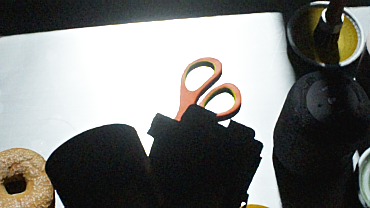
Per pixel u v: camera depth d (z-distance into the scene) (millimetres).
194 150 462
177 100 749
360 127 619
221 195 458
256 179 708
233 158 458
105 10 801
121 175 347
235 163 460
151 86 756
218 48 779
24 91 752
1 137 726
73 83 757
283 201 698
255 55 775
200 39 784
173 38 784
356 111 620
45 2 797
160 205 384
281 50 778
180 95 743
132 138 373
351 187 705
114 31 788
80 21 794
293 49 755
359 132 619
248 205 671
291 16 774
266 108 745
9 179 688
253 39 785
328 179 709
